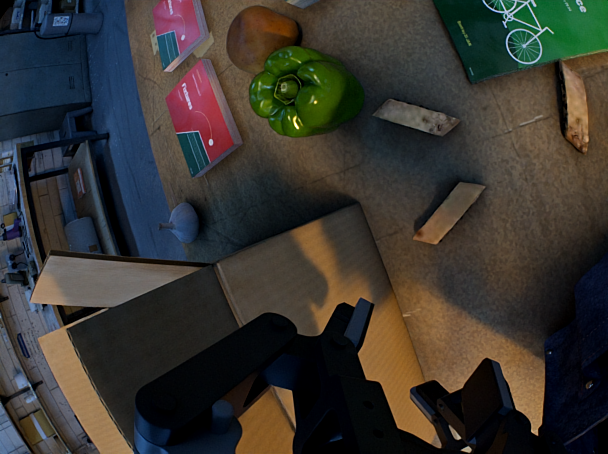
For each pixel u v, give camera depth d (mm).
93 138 2178
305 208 434
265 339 93
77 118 2512
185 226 509
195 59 470
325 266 308
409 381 371
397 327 381
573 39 212
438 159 336
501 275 329
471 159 318
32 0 2045
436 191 346
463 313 361
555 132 264
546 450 83
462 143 319
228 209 504
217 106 444
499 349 346
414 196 360
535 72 257
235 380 74
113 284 226
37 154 2285
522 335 328
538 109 267
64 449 1678
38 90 1931
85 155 2167
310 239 303
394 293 398
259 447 185
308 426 88
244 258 239
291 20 343
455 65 299
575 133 236
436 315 379
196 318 186
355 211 378
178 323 172
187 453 57
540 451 85
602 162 243
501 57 260
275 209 459
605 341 173
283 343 94
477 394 126
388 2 310
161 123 545
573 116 229
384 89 344
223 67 446
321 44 365
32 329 1976
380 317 357
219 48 441
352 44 346
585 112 221
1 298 1721
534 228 300
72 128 2238
